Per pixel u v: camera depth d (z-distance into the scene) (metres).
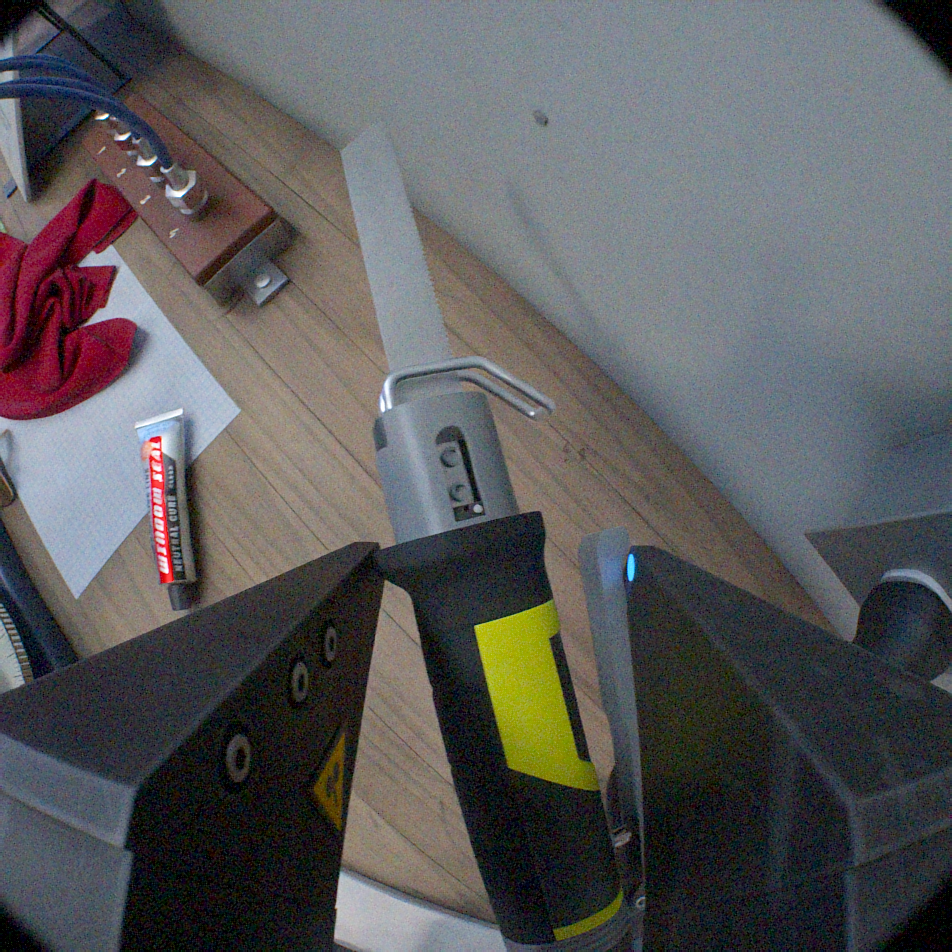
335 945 0.255
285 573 0.094
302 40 0.238
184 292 0.332
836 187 0.104
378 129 0.132
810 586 0.284
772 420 0.211
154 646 0.059
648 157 0.154
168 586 0.289
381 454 0.112
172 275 0.334
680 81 0.117
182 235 0.293
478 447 0.111
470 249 0.326
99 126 0.316
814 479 0.212
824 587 0.269
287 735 0.064
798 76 0.087
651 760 0.086
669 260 0.190
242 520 0.309
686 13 0.094
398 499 0.110
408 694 0.293
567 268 0.256
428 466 0.108
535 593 0.107
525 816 0.097
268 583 0.088
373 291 0.122
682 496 0.304
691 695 0.070
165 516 0.289
